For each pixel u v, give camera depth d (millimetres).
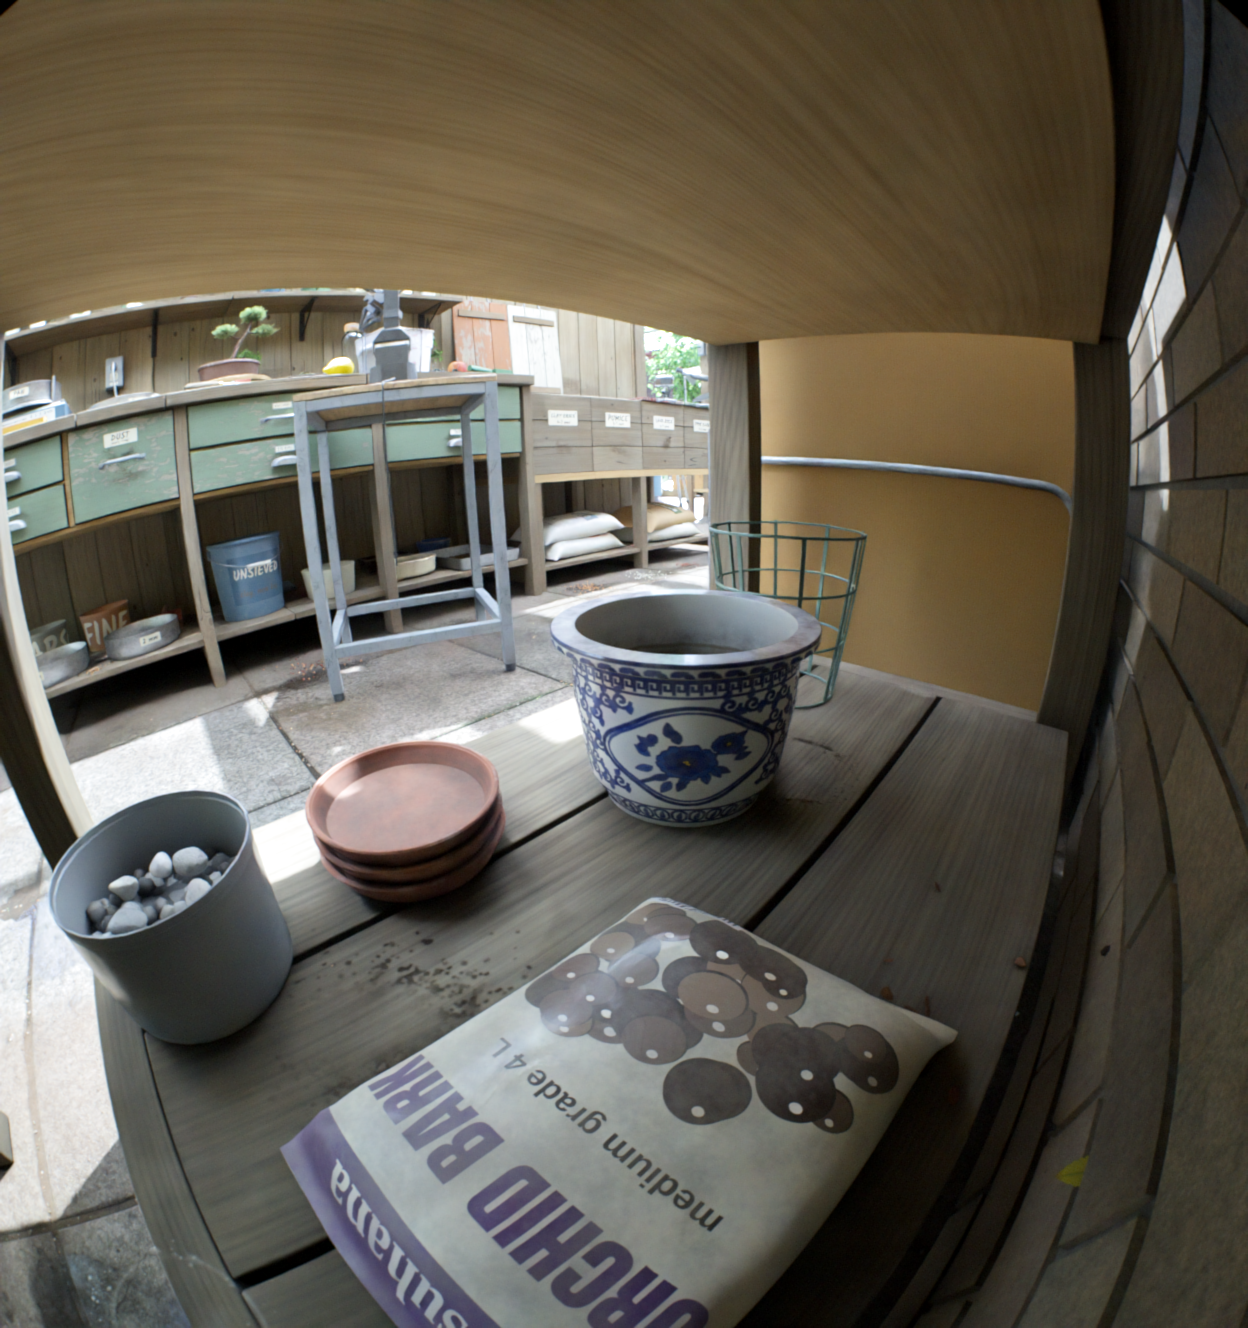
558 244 335
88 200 104
